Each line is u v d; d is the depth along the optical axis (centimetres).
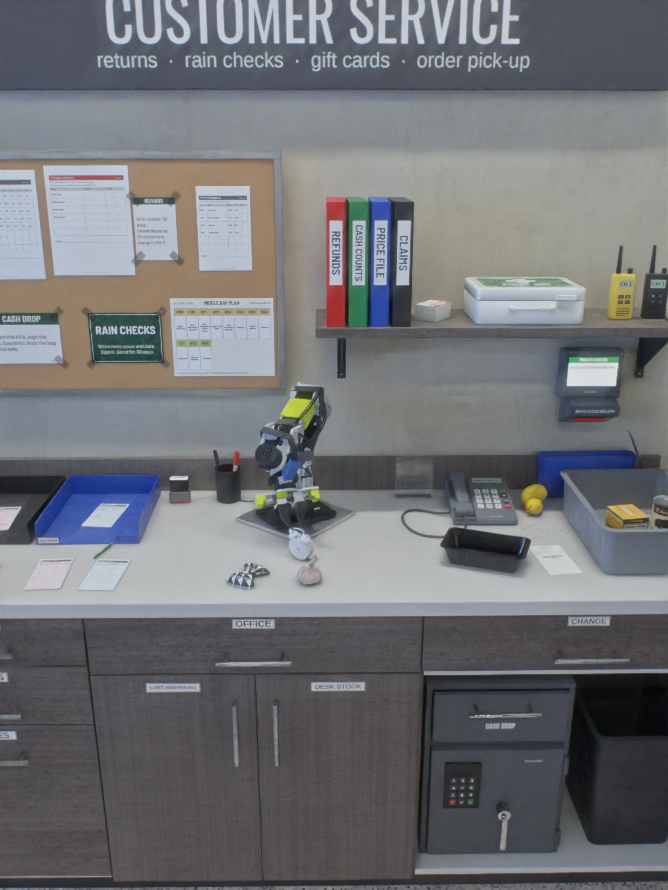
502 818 205.9
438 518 223.6
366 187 219.6
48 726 194.6
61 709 193.1
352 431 241.5
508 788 208.0
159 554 203.4
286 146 216.0
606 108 213.9
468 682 201.0
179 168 213.8
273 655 189.0
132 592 185.7
